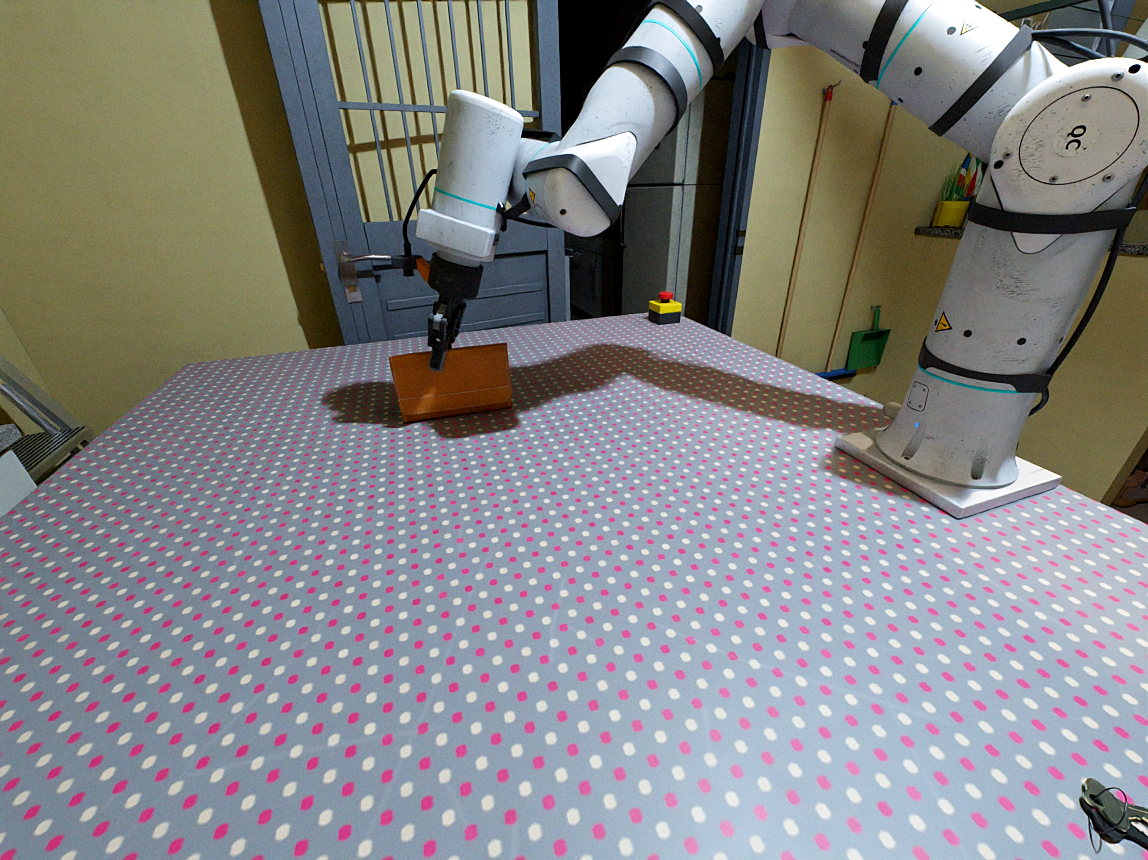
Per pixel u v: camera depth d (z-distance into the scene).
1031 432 1.946
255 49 1.197
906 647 0.381
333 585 0.457
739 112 1.795
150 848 0.270
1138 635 0.383
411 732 0.330
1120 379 1.656
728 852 0.266
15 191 1.159
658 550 0.492
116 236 1.268
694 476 0.615
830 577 0.452
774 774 0.301
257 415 0.816
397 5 1.254
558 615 0.420
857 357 2.450
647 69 0.517
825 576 0.454
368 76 1.301
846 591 0.436
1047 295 0.456
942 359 0.538
